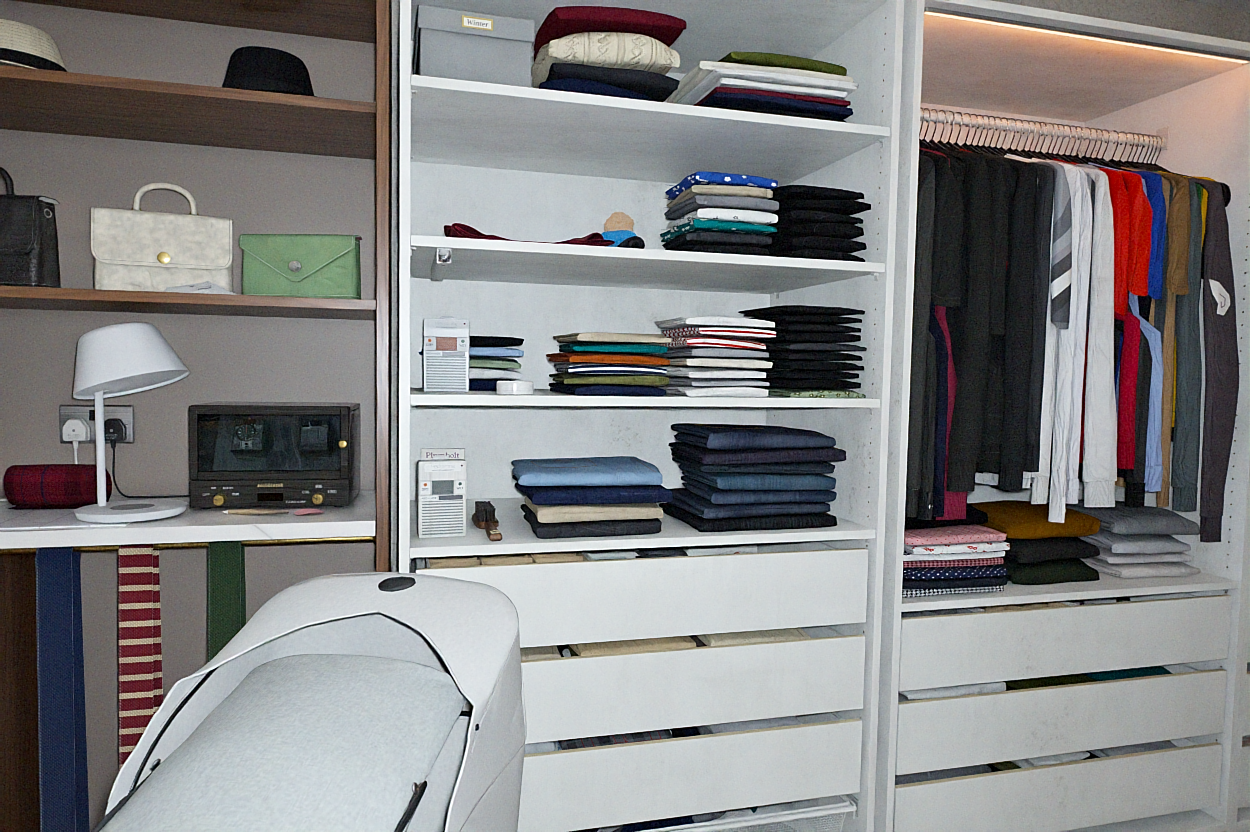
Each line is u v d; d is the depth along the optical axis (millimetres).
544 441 2109
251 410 1669
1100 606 1927
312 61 1892
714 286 2066
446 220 2010
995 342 1933
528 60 1518
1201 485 1992
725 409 2237
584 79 1565
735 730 1756
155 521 1541
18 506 1617
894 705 1778
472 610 1148
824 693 1744
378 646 1298
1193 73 2078
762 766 1715
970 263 1774
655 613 1631
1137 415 1928
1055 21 1790
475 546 1521
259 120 1644
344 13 1764
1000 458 1828
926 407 1779
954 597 1834
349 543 1980
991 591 1877
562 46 1564
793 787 1738
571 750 1611
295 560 1949
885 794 1793
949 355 1804
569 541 1572
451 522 1591
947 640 1818
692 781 1674
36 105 1573
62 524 1484
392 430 2022
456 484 1588
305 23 1820
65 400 1802
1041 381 1842
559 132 1714
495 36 1495
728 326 1693
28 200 1510
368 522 1585
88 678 1847
